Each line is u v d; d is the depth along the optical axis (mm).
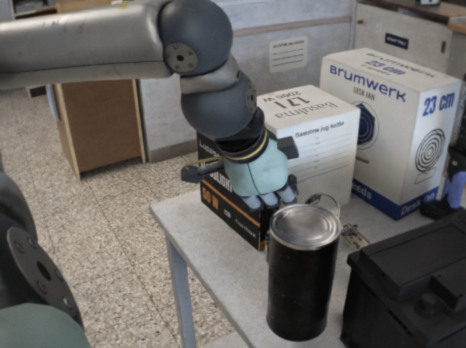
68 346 134
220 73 412
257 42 2730
